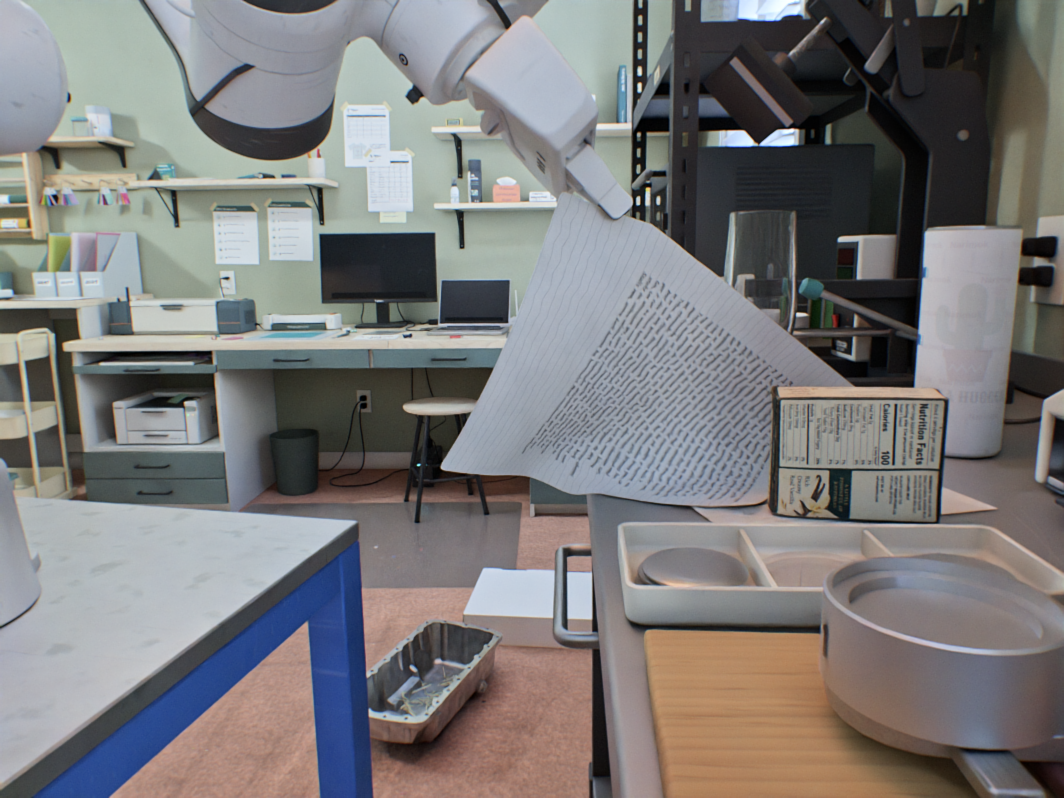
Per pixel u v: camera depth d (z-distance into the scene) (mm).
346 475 3832
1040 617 262
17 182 3772
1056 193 1009
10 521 495
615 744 301
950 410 689
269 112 508
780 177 1390
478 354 3060
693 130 1155
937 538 465
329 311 3827
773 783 249
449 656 2043
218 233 3779
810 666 321
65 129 3718
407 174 3692
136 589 512
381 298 3597
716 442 644
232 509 3259
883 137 1557
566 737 1730
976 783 227
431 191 3704
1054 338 1015
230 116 515
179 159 3723
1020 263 1090
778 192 1395
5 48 451
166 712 422
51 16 3627
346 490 3587
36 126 485
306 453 3492
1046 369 974
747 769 256
